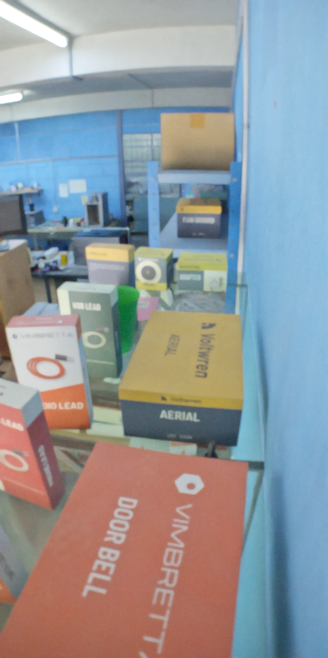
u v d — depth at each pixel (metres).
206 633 0.180
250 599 0.378
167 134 1.226
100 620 0.189
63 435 2.145
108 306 0.536
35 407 0.324
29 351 0.431
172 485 0.288
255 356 0.667
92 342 0.571
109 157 5.617
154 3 1.670
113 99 5.150
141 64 2.239
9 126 8.088
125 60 2.241
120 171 5.698
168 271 0.913
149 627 0.185
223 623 0.185
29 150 8.291
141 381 0.453
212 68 2.270
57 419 0.478
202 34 2.084
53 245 6.082
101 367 0.589
